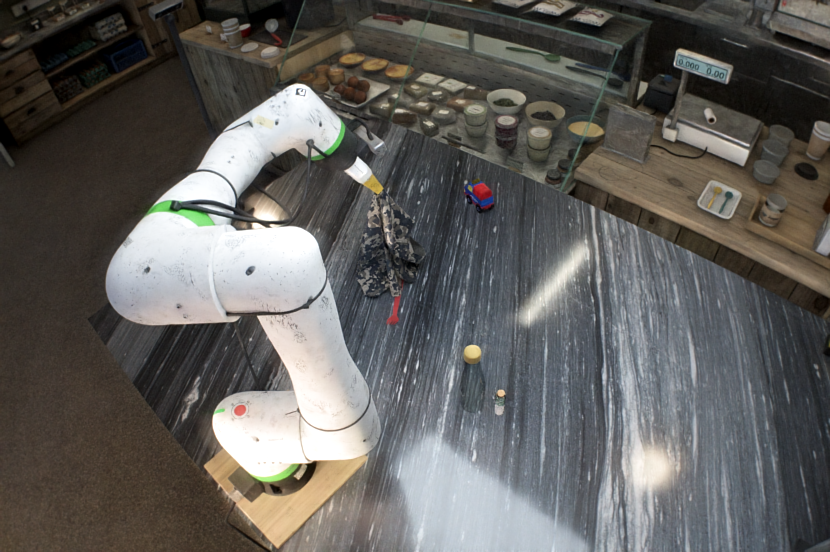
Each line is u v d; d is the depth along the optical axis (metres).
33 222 3.329
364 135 1.082
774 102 2.590
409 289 1.385
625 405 1.100
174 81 4.673
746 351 1.154
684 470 0.981
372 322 1.321
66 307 2.696
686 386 1.113
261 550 1.759
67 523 1.831
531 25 1.763
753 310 1.233
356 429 0.826
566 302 1.311
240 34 2.700
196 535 1.803
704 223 1.459
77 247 3.060
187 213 0.663
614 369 1.165
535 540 0.926
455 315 1.314
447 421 1.119
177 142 3.809
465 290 1.366
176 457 2.036
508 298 1.336
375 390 1.187
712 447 1.005
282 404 0.883
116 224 3.176
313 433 0.841
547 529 0.938
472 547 0.929
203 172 0.770
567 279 1.362
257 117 0.900
